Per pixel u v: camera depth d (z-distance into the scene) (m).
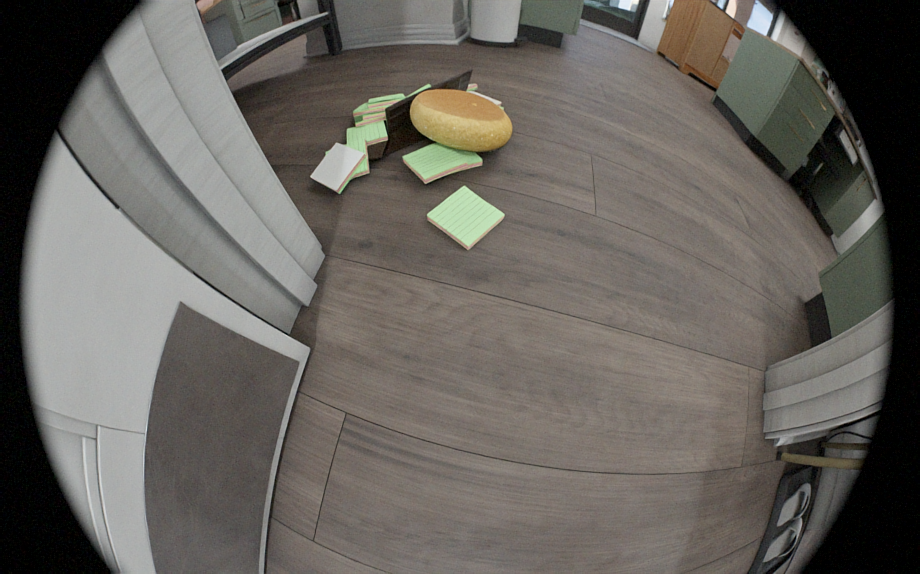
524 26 0.767
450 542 0.220
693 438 0.252
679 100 0.736
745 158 0.613
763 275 0.362
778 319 0.318
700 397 0.274
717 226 0.404
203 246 0.155
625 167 0.447
